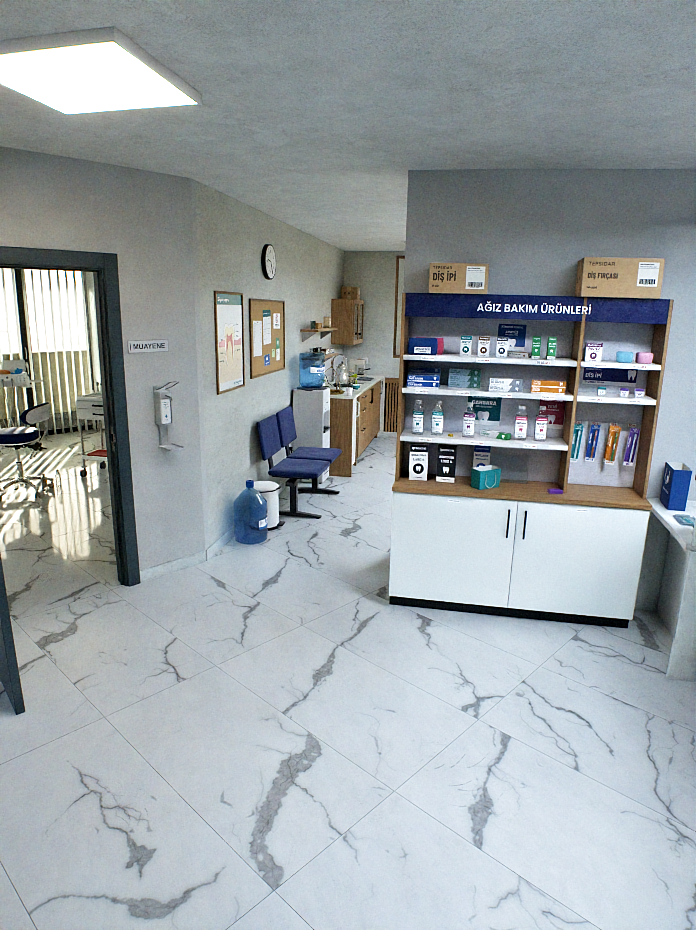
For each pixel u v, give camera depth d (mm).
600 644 3352
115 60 1826
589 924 1760
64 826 2076
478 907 1820
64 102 2208
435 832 2102
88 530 4920
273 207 4790
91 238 3358
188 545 4243
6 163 2970
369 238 6756
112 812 2149
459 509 3480
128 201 3468
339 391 6553
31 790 2231
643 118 2366
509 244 3419
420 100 2268
